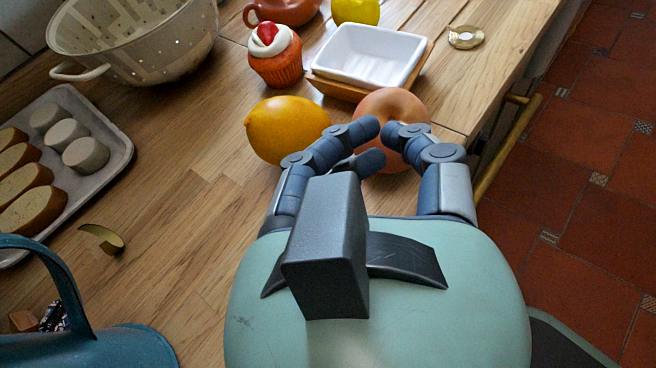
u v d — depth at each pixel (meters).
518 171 1.236
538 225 1.121
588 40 1.483
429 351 0.060
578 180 1.170
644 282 0.973
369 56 0.380
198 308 0.291
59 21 0.425
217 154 0.383
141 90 0.484
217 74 0.463
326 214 0.066
